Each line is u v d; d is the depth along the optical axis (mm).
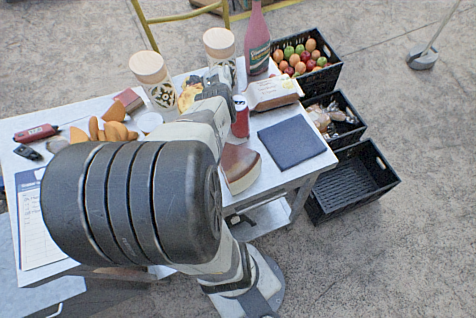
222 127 347
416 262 1538
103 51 2117
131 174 131
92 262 150
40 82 1975
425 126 1919
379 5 2412
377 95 2023
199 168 140
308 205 1541
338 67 1484
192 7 2349
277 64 1596
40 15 2227
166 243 139
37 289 859
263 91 758
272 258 1527
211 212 158
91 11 2275
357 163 1691
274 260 1523
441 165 1796
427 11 2384
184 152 140
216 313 1408
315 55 1576
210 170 160
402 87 2058
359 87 2051
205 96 441
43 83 1972
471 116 1958
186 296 1437
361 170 1657
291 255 1537
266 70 862
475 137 1888
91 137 685
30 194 669
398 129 1905
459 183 1745
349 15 2361
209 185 154
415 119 1942
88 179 130
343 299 1450
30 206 657
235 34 2242
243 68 863
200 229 140
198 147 149
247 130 725
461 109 1982
